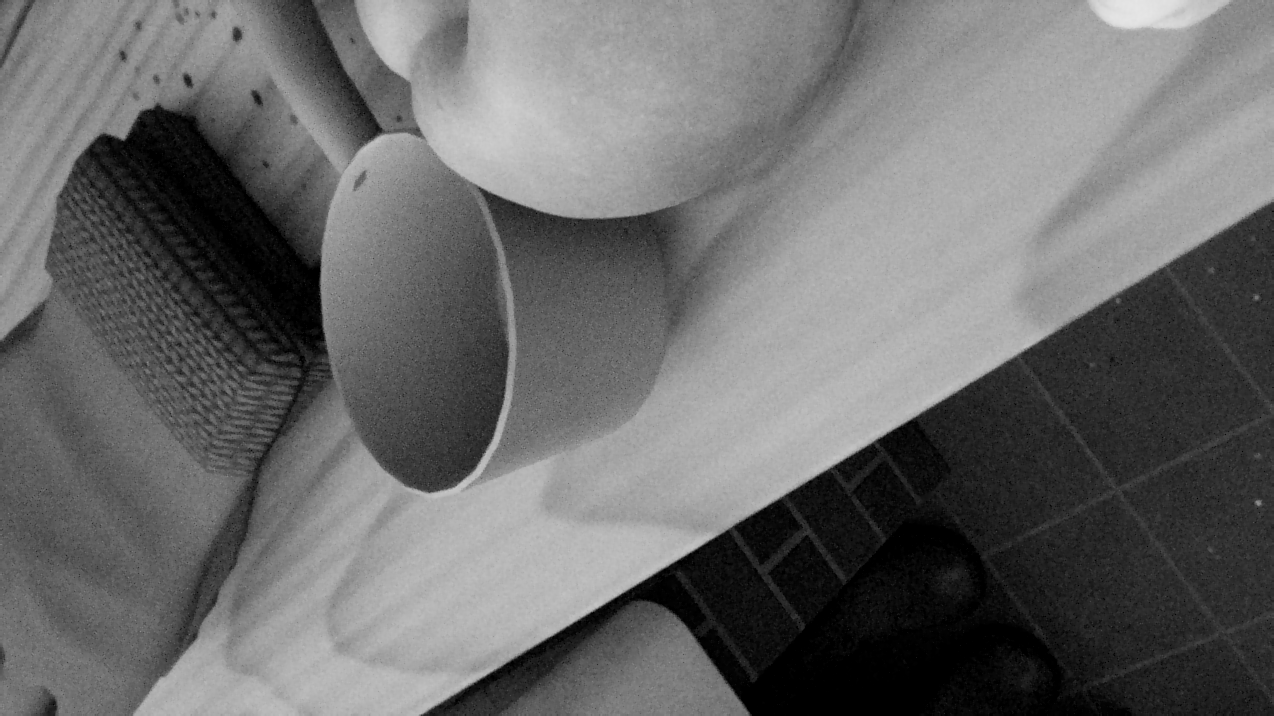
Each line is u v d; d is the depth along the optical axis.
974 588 1.309
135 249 0.324
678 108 0.199
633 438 0.319
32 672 0.388
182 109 0.364
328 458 0.384
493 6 0.193
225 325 0.315
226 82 0.351
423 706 0.401
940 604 1.312
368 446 0.291
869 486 1.216
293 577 0.414
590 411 0.269
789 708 1.305
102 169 0.331
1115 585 1.255
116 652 0.371
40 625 0.377
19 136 0.409
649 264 0.270
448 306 0.312
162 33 0.358
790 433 0.293
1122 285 0.243
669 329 0.301
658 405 0.311
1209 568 1.199
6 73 0.402
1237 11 0.216
